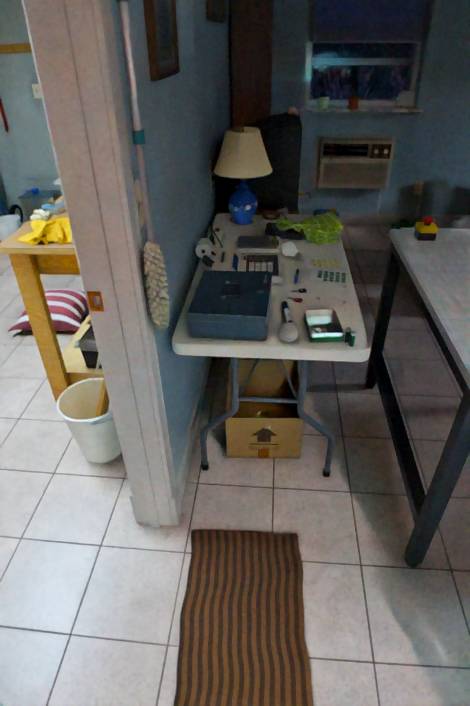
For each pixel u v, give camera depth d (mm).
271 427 1859
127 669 1310
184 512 1754
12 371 2512
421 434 2064
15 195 4445
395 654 1327
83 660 1330
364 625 1399
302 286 1677
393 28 3423
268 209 2528
